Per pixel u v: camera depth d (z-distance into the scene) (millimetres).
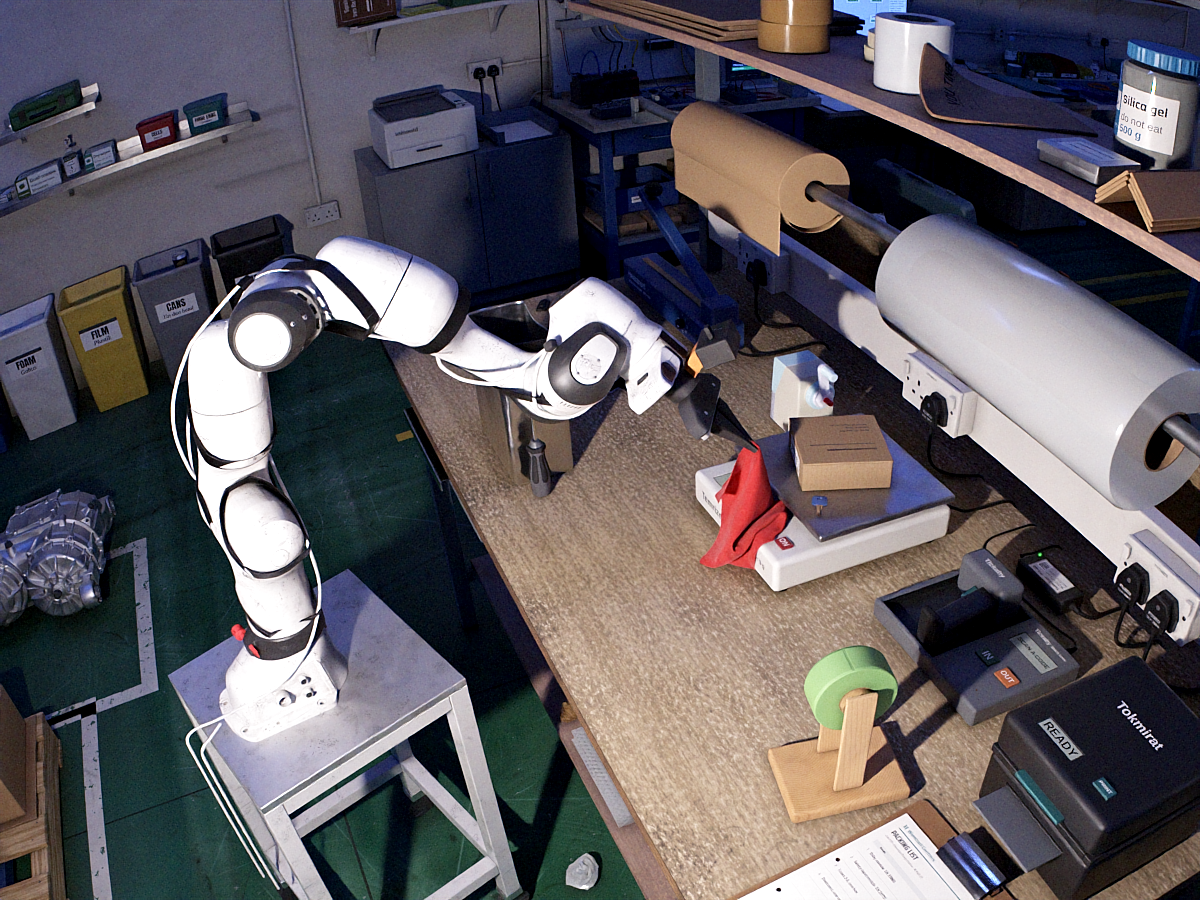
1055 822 1053
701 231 2224
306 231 3947
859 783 1217
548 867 2199
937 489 1507
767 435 1783
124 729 2511
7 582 2696
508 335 1724
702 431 1338
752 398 1872
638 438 1788
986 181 4614
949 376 1568
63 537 2687
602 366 1267
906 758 1278
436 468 1901
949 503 1637
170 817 2307
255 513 1305
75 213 3380
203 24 3092
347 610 1737
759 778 1266
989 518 1608
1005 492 1755
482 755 1749
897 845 1181
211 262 3838
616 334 1282
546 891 2157
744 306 2146
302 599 1479
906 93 1088
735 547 1477
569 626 1463
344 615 1728
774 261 1911
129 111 3201
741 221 1648
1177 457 1071
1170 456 1075
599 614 1478
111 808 2327
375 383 3674
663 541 1587
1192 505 1483
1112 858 1057
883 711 1153
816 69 1183
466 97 3825
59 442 3605
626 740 1315
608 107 3466
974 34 4464
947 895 1130
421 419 1881
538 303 2194
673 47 3777
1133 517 1314
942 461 1720
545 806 2313
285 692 1528
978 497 1647
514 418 1605
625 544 1585
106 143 3163
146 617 2818
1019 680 1313
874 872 1157
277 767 1499
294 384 3723
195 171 3525
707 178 1697
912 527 1503
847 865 1166
